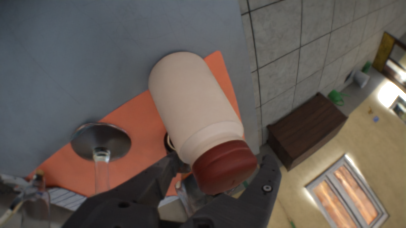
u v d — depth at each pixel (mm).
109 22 100
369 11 1346
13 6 51
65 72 106
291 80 1633
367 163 1736
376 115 2038
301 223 1681
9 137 105
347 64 1987
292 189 1985
